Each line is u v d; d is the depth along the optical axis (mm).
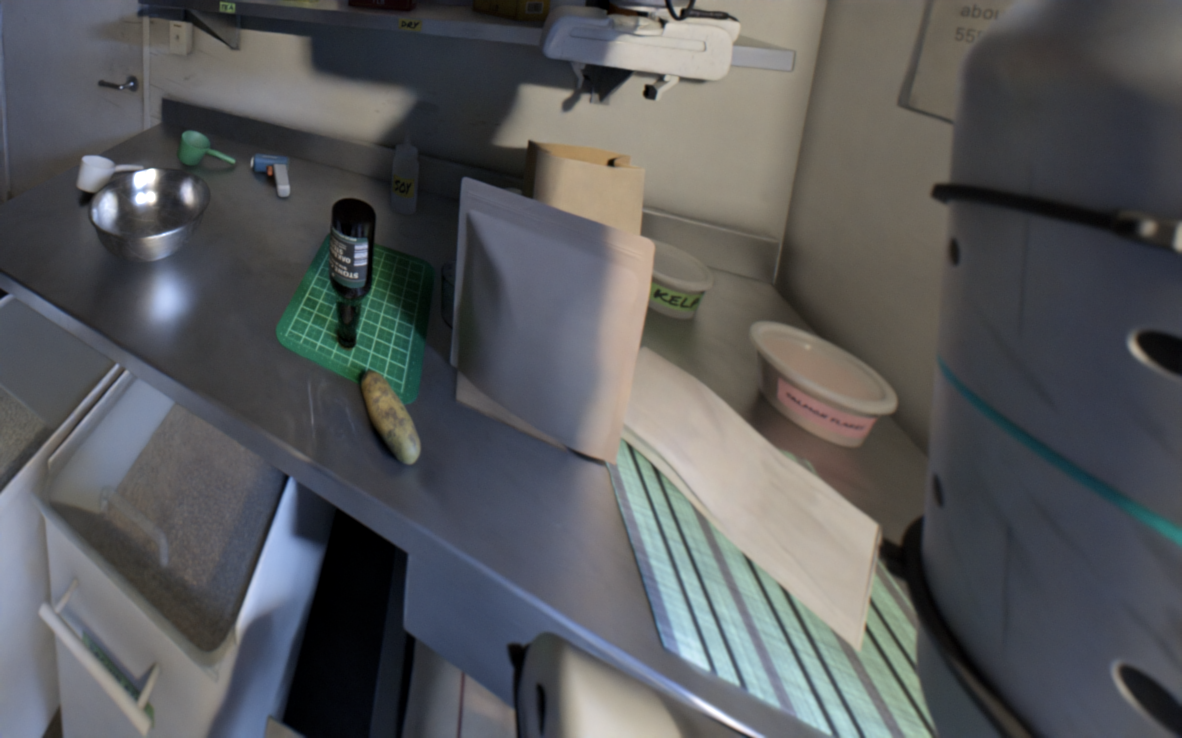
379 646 894
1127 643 85
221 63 1362
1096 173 93
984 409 107
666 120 859
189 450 858
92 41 1658
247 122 1303
